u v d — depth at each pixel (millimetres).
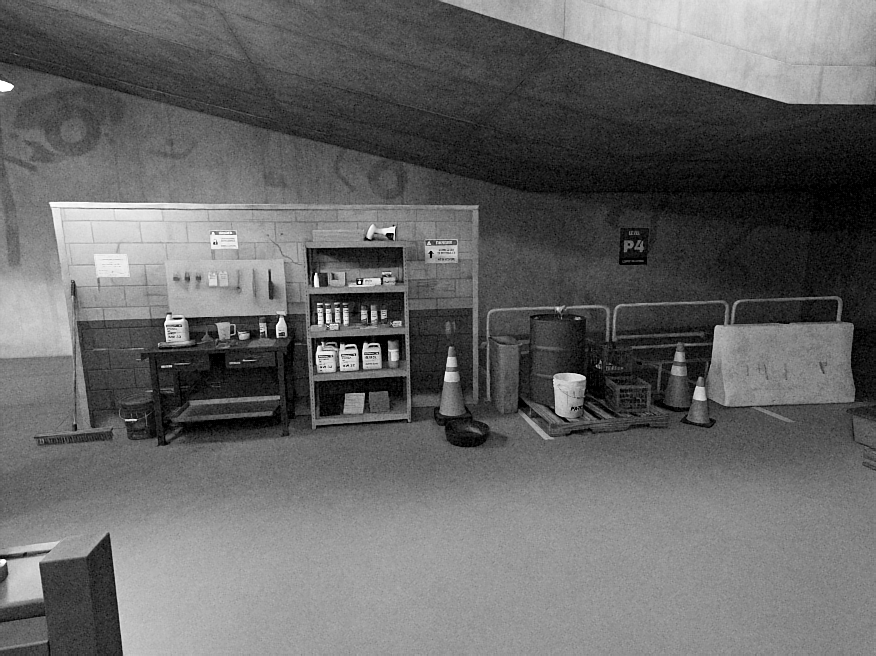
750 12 3551
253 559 2863
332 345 5198
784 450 4264
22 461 4269
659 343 8757
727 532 3077
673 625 2344
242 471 3975
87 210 4629
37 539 3127
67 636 476
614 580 2646
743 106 3850
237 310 4963
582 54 3495
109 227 4680
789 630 2324
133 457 4289
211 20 4262
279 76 5381
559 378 4881
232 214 4833
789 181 8571
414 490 3618
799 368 5473
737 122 4194
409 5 3301
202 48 5020
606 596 2529
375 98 5442
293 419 5142
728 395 5356
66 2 4703
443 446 4396
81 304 4747
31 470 4092
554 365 4944
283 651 2221
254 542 3024
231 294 4930
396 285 4796
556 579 2655
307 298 4629
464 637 2277
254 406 4932
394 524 3185
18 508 3504
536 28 3293
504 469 3935
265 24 4098
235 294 4936
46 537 3145
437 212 5155
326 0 3472
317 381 5229
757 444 4389
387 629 2330
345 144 8290
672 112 4215
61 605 471
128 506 3483
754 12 3556
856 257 9456
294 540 3035
